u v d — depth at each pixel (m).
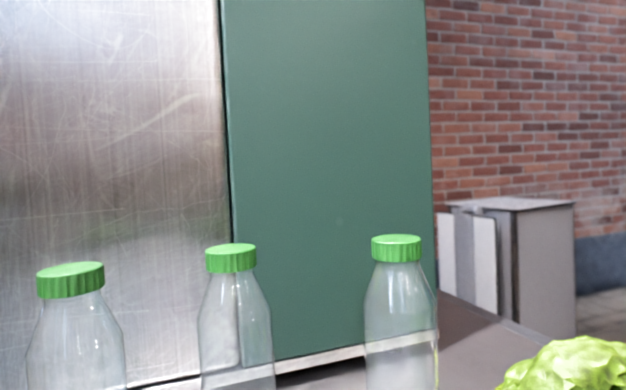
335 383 0.467
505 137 2.791
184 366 0.422
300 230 0.461
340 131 0.475
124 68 0.397
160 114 0.409
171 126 0.413
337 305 0.478
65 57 0.380
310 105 0.462
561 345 0.236
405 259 0.333
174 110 0.413
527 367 0.261
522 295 1.751
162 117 0.410
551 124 2.927
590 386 0.216
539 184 2.901
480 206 1.836
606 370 0.219
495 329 0.591
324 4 0.465
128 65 0.398
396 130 0.499
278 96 0.449
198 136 0.422
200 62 0.421
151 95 0.406
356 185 0.483
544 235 1.816
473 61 2.687
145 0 0.402
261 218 0.446
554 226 1.850
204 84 0.423
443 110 2.615
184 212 0.419
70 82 0.382
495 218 1.707
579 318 2.642
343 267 0.480
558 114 2.948
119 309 0.400
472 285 1.818
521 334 0.571
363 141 0.485
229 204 0.439
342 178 0.477
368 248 0.490
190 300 0.423
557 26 2.926
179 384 0.421
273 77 0.447
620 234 3.193
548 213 1.828
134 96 0.401
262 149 0.445
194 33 0.418
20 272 0.372
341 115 0.475
